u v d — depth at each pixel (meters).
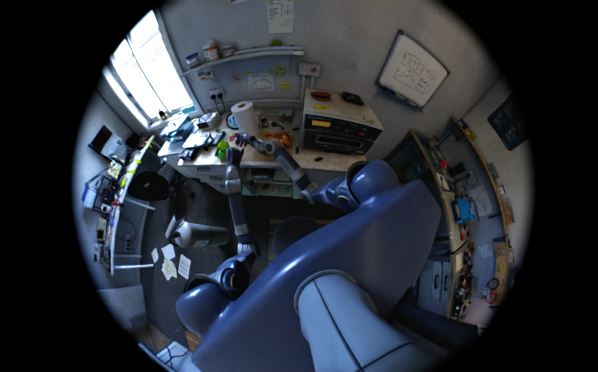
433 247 0.561
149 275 0.532
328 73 0.568
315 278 0.089
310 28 0.291
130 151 0.534
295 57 0.471
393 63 0.382
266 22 0.239
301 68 0.532
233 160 0.458
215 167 0.649
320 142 0.584
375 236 0.109
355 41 0.331
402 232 0.113
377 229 0.113
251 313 0.066
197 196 1.212
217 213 1.169
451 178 0.665
